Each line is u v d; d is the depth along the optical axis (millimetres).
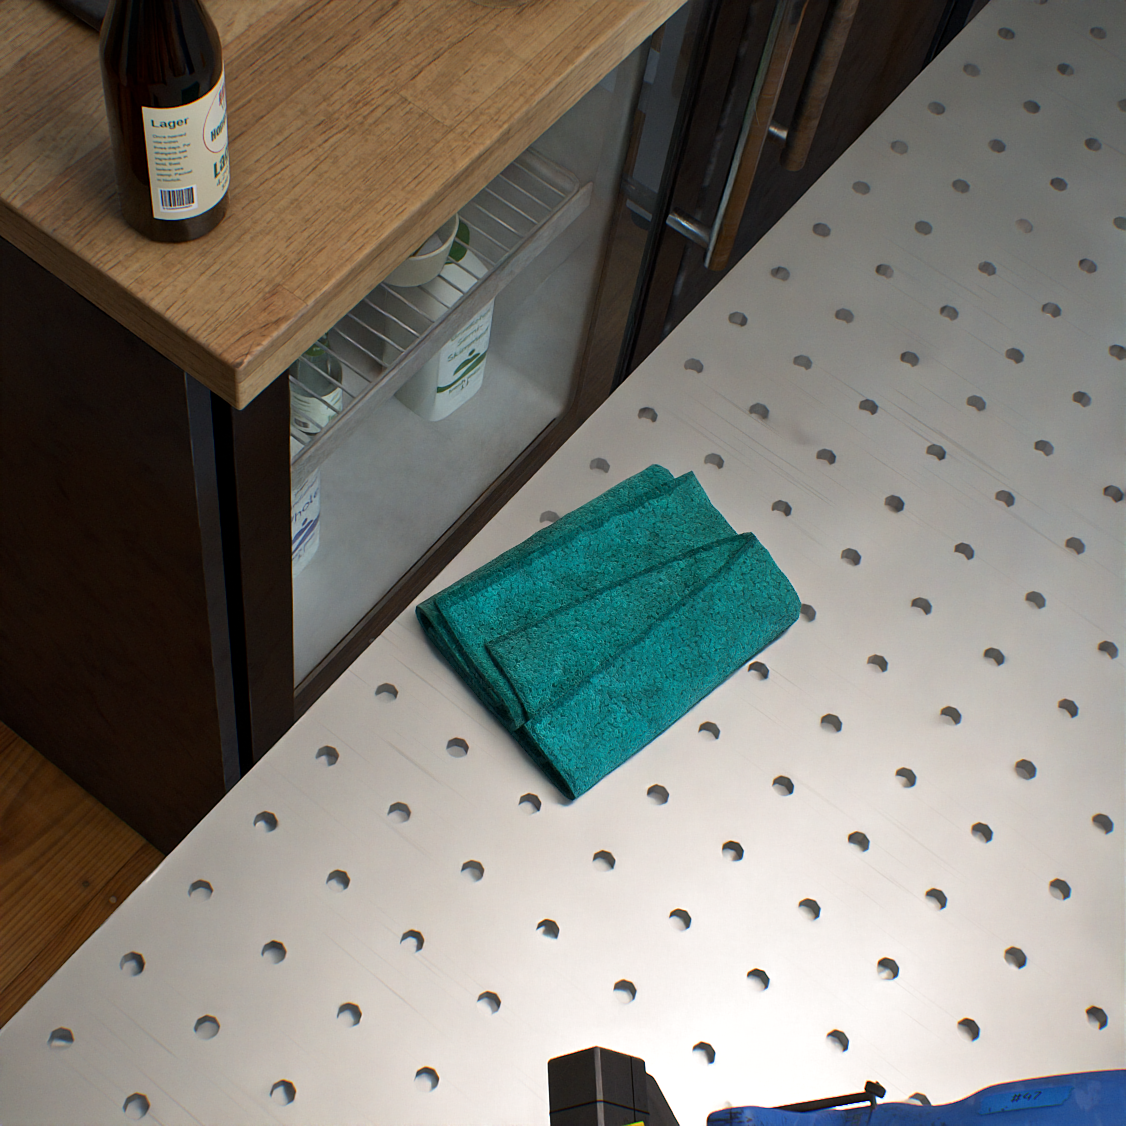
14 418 1224
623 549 1079
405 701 1042
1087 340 1228
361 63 1082
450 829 1007
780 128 1586
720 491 1136
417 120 1065
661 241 1610
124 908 965
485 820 1012
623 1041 959
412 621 1068
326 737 1026
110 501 1216
